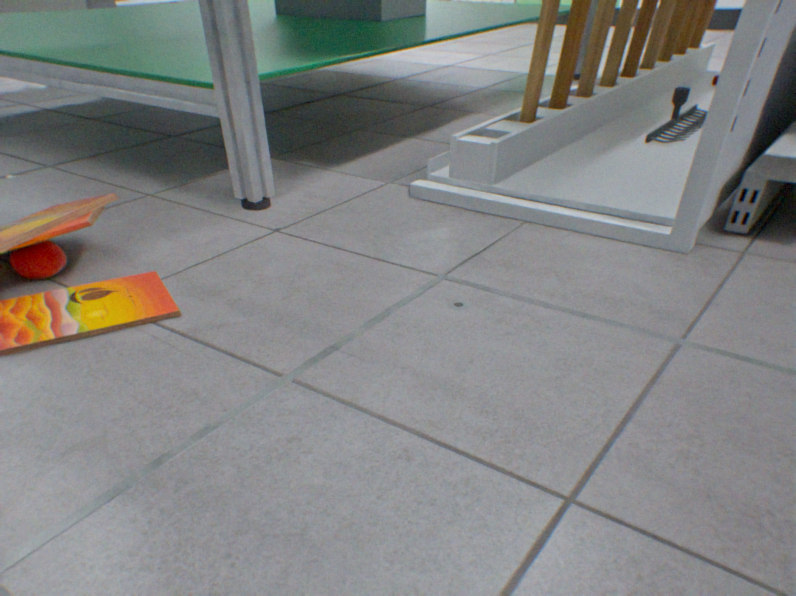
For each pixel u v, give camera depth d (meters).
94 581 0.466
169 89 1.056
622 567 0.471
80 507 0.525
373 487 0.539
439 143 1.464
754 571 0.470
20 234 0.768
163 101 1.080
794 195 1.135
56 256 0.861
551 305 0.804
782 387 0.655
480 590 0.455
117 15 1.850
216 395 0.651
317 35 1.476
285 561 0.477
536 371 0.682
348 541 0.492
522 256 0.933
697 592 0.455
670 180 1.092
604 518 0.510
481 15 1.806
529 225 1.035
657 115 1.486
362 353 0.714
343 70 2.291
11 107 1.789
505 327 0.760
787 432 0.597
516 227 1.031
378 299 0.824
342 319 0.780
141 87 1.093
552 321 0.771
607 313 0.787
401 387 0.659
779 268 0.888
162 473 0.557
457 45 2.786
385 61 2.450
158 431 0.605
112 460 0.572
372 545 0.489
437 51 2.648
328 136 1.526
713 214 1.063
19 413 0.631
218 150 1.427
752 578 0.467
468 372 0.681
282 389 0.659
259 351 0.720
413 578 0.464
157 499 0.532
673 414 0.619
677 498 0.528
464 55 2.550
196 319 0.784
